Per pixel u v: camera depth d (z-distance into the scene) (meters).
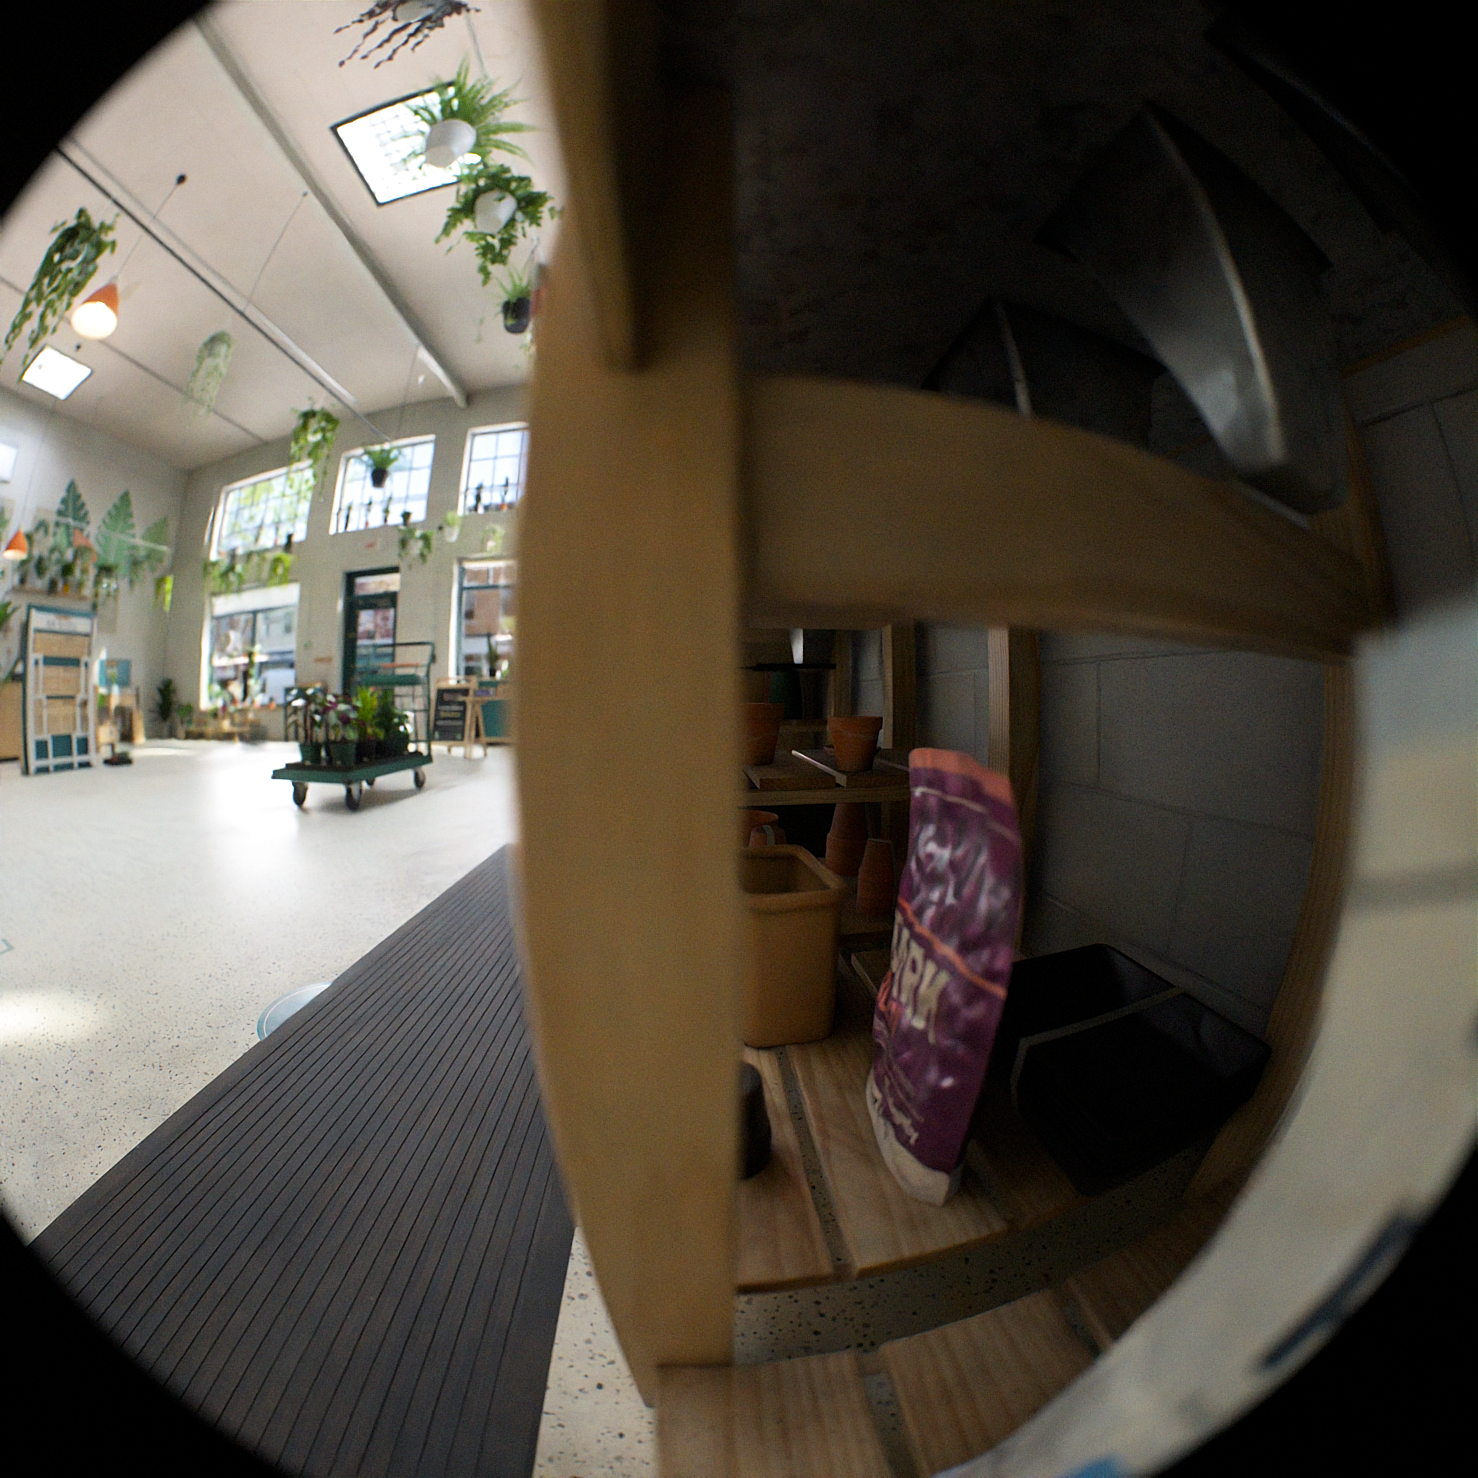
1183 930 0.479
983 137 0.152
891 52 0.106
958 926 0.342
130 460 4.664
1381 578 0.177
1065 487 0.167
